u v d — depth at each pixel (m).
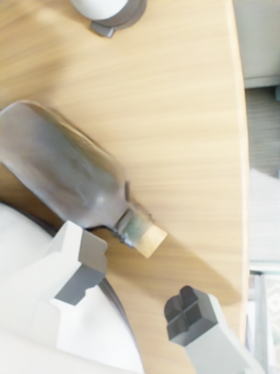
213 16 0.100
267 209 0.878
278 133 0.795
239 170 0.116
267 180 0.852
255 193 0.881
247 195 0.119
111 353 0.123
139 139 0.131
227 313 0.140
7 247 0.122
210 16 0.101
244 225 0.123
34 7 0.132
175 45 0.111
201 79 0.111
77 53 0.131
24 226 0.133
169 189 0.133
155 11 0.109
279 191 0.845
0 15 0.143
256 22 0.260
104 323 0.125
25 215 0.143
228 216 0.124
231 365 0.079
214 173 0.121
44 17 0.132
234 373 0.077
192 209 0.131
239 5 0.214
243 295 0.133
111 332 0.126
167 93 0.119
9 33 0.144
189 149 0.123
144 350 0.175
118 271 0.162
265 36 0.311
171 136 0.124
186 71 0.113
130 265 0.157
